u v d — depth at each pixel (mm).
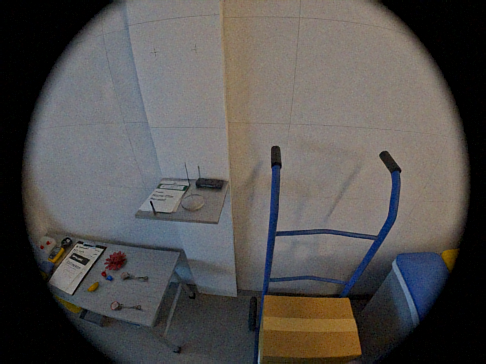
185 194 655
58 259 955
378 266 1035
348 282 748
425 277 669
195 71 525
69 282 842
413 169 685
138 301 814
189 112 593
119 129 704
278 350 618
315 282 1165
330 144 667
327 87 567
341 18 460
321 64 533
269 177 766
